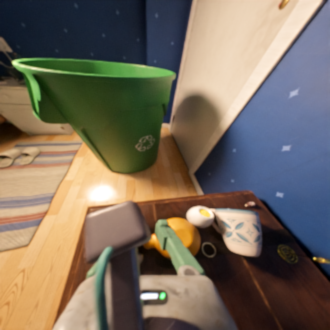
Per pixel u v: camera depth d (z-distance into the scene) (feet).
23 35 2.746
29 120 3.507
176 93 3.731
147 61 3.215
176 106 4.009
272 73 1.107
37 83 1.188
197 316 0.184
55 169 3.039
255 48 1.245
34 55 3.055
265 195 1.280
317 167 0.877
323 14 0.784
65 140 4.033
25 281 1.606
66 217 2.242
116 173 3.141
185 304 0.200
